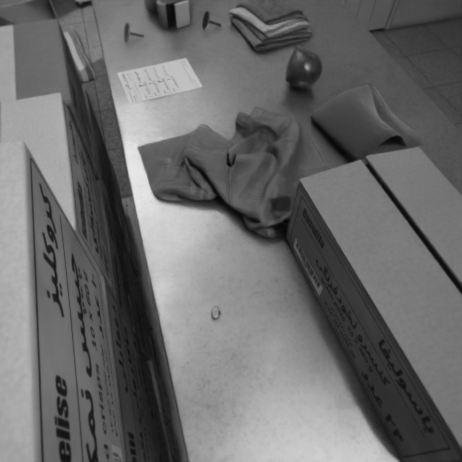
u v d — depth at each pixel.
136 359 0.703
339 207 0.446
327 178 0.469
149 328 1.275
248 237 0.579
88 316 0.420
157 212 0.604
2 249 0.287
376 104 0.720
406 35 2.435
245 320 0.508
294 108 0.742
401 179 0.462
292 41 0.862
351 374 0.471
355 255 0.412
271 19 0.846
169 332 0.498
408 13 2.416
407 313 0.376
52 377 0.270
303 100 0.755
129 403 0.534
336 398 0.456
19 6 1.663
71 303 0.364
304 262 0.531
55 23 0.921
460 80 2.185
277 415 0.445
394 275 0.397
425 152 0.680
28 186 0.328
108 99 2.072
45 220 0.351
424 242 0.444
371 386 0.439
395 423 0.409
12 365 0.241
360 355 0.444
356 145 0.643
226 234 0.582
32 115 0.668
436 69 2.241
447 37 2.426
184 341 0.492
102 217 0.845
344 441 0.431
